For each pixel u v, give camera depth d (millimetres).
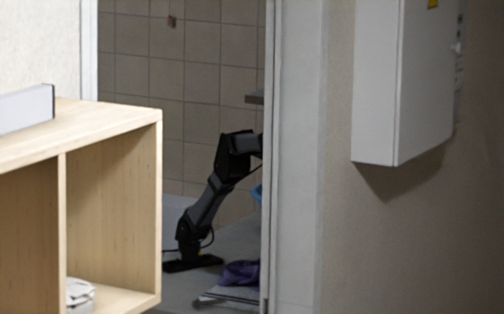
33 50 2232
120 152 2226
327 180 3268
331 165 3278
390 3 3258
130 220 2238
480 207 4266
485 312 4424
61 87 2309
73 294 2133
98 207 2263
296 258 3257
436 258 3975
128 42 5492
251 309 3743
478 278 4325
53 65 2283
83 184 2269
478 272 4319
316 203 3214
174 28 5384
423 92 3413
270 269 3281
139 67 5487
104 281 2282
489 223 4360
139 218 2229
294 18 3158
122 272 2262
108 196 2250
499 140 4356
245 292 3875
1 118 1998
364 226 3492
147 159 2204
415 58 3343
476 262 4291
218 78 5330
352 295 3473
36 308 2030
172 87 5432
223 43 5295
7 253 2038
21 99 2036
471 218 4204
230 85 5311
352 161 3382
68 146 1985
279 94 3197
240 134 3849
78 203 2280
